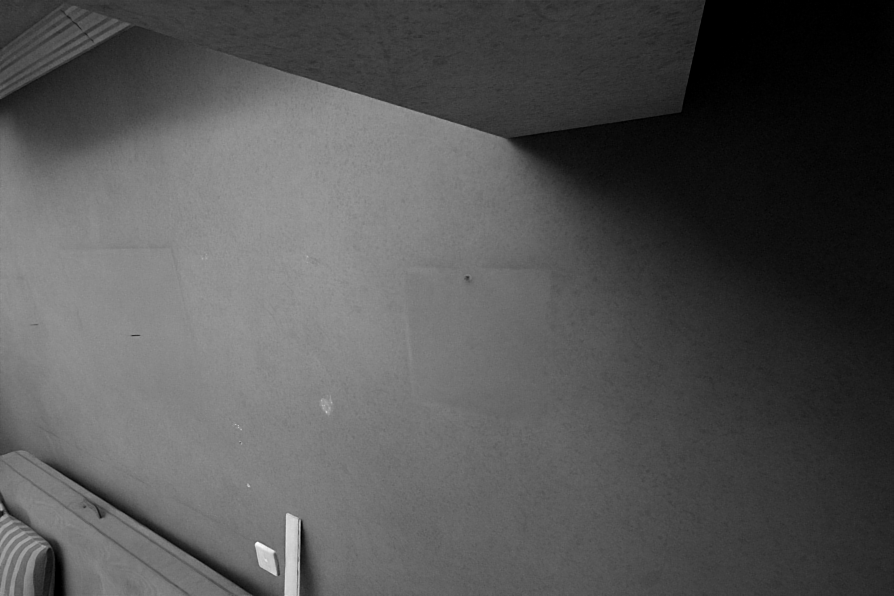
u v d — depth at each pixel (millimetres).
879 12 364
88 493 1618
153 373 1253
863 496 453
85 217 1226
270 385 962
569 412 603
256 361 967
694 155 455
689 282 486
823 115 398
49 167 1262
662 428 542
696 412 517
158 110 923
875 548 459
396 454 806
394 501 843
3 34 1018
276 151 772
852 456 450
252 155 807
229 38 185
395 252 690
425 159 621
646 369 534
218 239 927
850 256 412
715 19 420
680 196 470
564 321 574
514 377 635
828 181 407
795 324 446
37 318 1641
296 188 769
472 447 708
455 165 599
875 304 411
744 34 412
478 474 716
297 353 884
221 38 185
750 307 462
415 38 200
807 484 477
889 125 378
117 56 950
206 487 1260
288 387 929
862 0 368
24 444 2208
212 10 160
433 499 785
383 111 637
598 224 522
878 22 366
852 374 433
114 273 1222
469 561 777
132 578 1216
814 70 393
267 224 833
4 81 1221
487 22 188
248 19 169
